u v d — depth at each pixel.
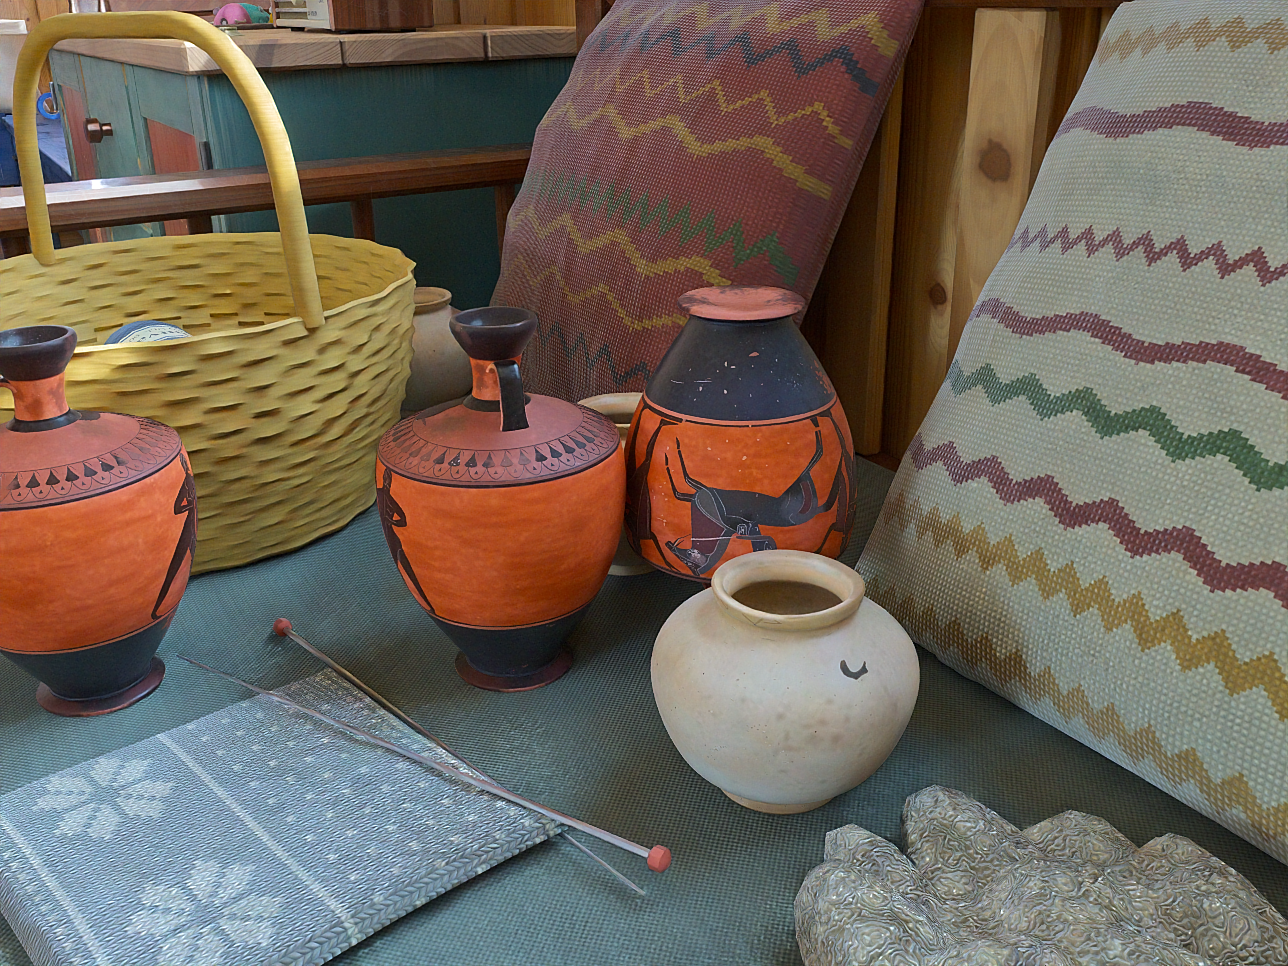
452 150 1.157
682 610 0.532
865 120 0.809
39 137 3.178
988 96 0.785
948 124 0.908
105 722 0.599
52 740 0.585
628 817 0.523
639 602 0.709
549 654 0.622
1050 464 0.545
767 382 0.575
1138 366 0.518
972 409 0.610
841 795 0.535
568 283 0.915
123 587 0.562
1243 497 0.464
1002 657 0.569
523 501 0.545
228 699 0.618
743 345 0.578
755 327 0.579
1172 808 0.521
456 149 1.165
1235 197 0.511
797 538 0.586
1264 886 0.474
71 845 0.486
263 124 0.663
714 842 0.507
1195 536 0.475
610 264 0.872
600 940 0.455
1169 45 0.588
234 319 0.971
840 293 0.958
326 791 0.518
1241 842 0.499
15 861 0.477
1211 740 0.468
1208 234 0.514
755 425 0.572
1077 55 0.796
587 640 0.668
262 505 0.734
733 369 0.576
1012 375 0.587
